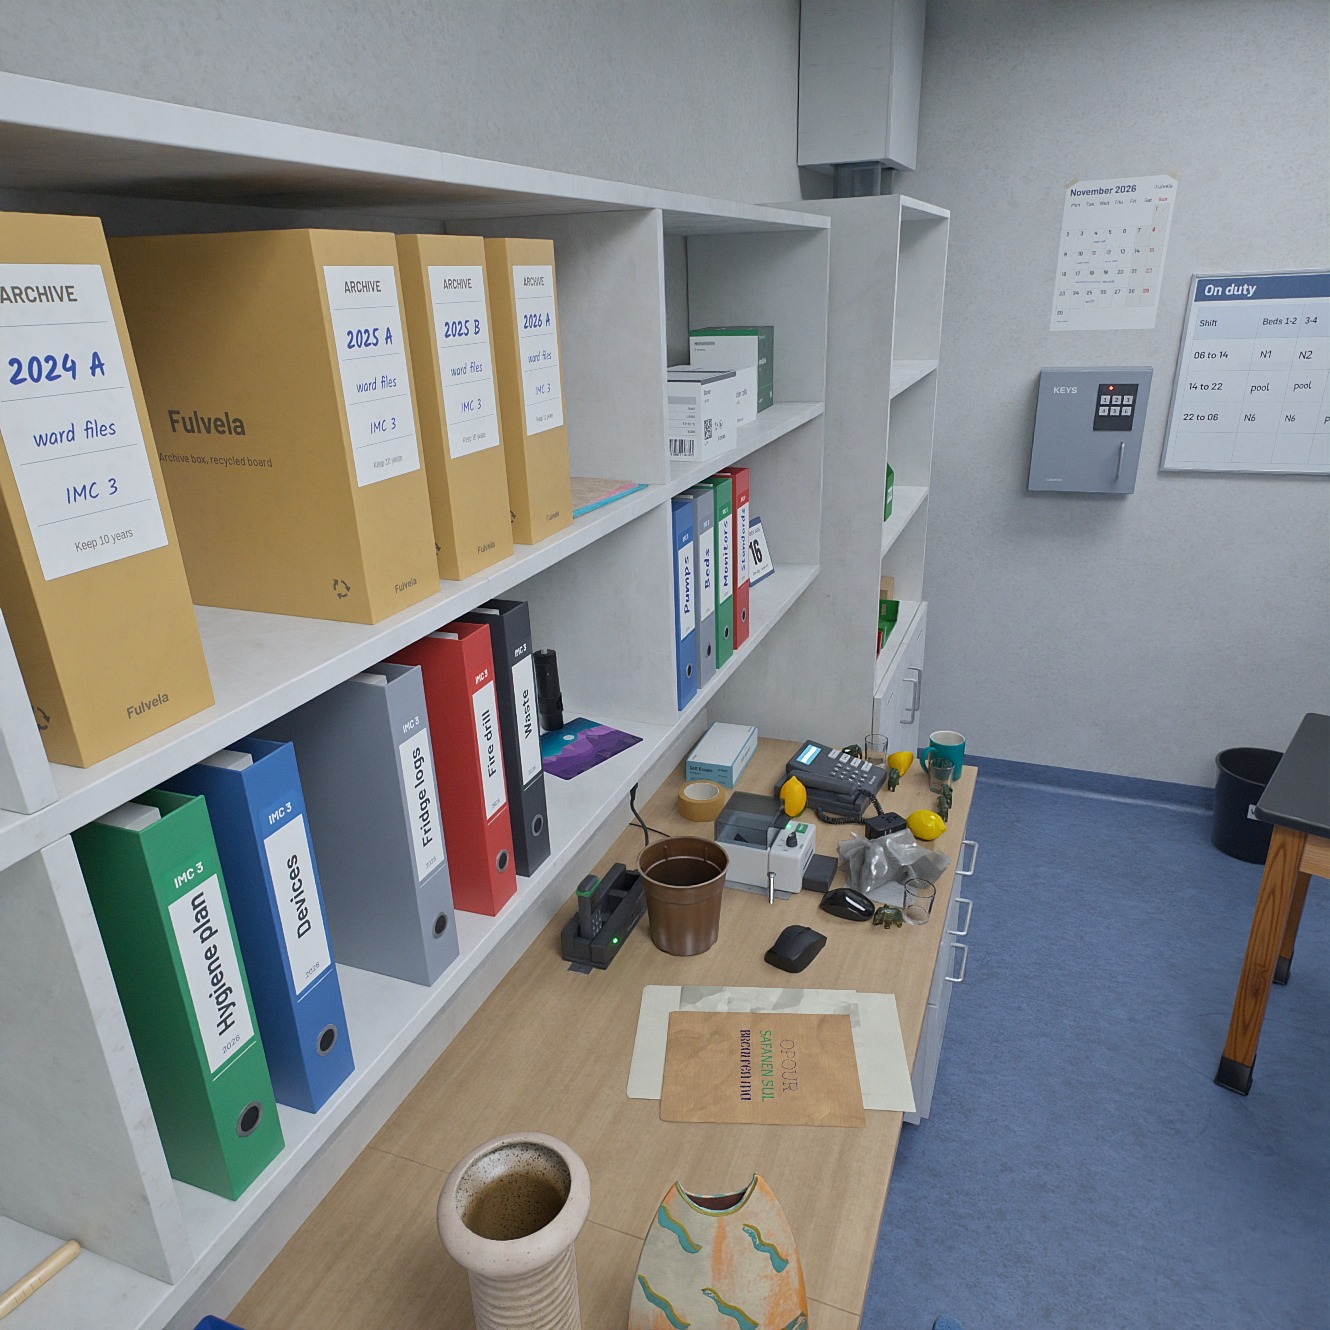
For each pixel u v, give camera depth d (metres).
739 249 2.071
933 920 1.779
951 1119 2.301
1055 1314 1.880
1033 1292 1.919
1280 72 2.739
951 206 3.136
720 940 1.744
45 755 0.542
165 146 0.578
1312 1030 2.540
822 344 2.079
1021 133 3.000
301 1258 1.208
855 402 2.157
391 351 0.803
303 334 0.740
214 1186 0.738
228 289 0.750
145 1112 0.635
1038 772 3.706
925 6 2.932
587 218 1.243
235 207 1.002
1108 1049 2.492
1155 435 3.159
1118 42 2.841
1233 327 2.972
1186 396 3.079
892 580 3.016
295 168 0.696
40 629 0.556
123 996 0.690
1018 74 2.951
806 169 2.902
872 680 2.380
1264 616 3.235
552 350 1.048
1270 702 3.324
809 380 2.115
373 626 0.817
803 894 1.865
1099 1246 2.004
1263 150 2.810
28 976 0.600
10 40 0.789
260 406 0.779
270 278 0.733
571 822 1.223
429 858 0.917
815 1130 1.356
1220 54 2.770
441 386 0.872
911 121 2.944
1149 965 2.781
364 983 0.955
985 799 3.663
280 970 0.754
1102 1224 2.048
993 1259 1.982
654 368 1.281
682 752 2.395
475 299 0.904
